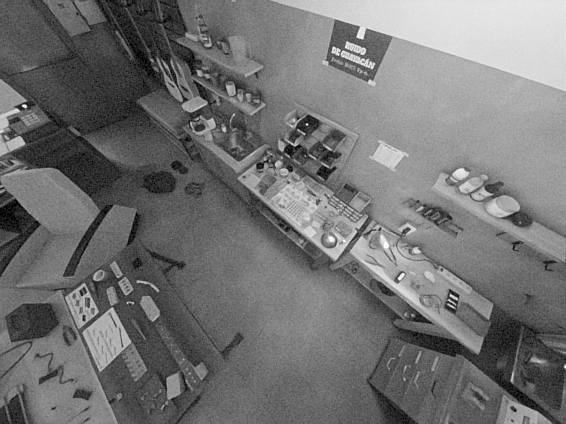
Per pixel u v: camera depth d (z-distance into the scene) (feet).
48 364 3.545
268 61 4.125
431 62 2.340
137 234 7.851
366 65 2.866
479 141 2.513
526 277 3.238
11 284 5.334
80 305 4.088
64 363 3.575
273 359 5.770
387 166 3.772
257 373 5.598
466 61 2.128
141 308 4.071
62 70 8.799
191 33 4.923
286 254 7.441
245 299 6.622
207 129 6.677
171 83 7.454
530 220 2.532
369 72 2.901
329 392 5.382
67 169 7.446
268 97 4.897
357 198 4.876
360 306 6.513
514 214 2.586
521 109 2.068
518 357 3.568
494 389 3.274
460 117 2.491
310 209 5.302
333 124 3.962
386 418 5.100
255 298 6.639
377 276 4.518
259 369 5.646
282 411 5.179
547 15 1.602
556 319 3.330
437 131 2.782
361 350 5.883
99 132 11.151
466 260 3.899
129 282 4.320
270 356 5.808
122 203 8.623
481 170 2.709
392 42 2.477
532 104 1.990
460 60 2.156
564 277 2.820
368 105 3.246
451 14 1.979
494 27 1.842
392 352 5.323
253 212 7.893
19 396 3.275
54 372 3.467
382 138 3.462
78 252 5.485
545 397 3.428
